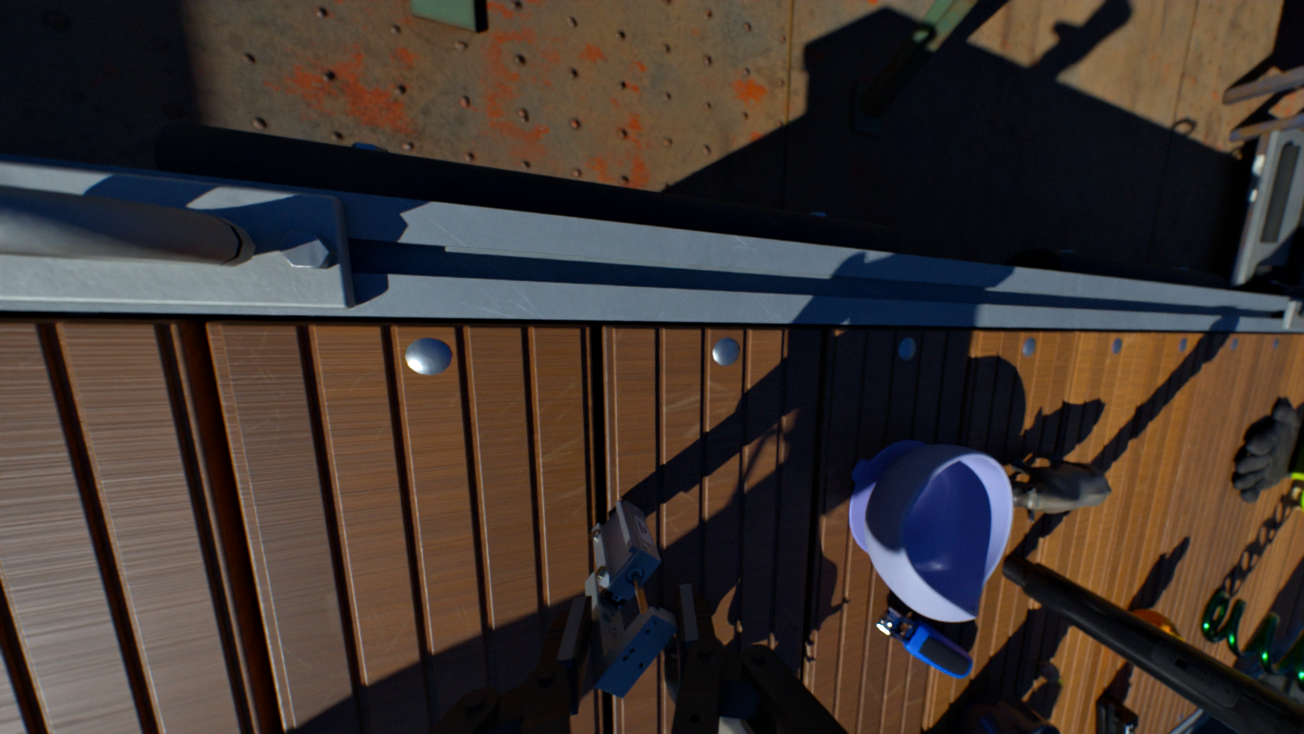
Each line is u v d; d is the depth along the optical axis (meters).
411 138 0.628
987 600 0.419
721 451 0.264
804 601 0.319
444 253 0.196
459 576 0.213
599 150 0.735
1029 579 0.391
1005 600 0.433
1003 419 0.379
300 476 0.180
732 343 0.253
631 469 0.241
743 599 0.291
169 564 0.168
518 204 0.226
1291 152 1.543
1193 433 0.557
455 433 0.201
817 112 0.895
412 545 0.204
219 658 0.179
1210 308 0.539
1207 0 1.425
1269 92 1.486
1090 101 1.262
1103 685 0.575
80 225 0.104
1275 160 1.563
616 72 0.725
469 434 0.206
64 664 0.160
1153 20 1.321
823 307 0.276
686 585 0.186
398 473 0.195
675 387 0.244
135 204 0.114
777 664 0.143
